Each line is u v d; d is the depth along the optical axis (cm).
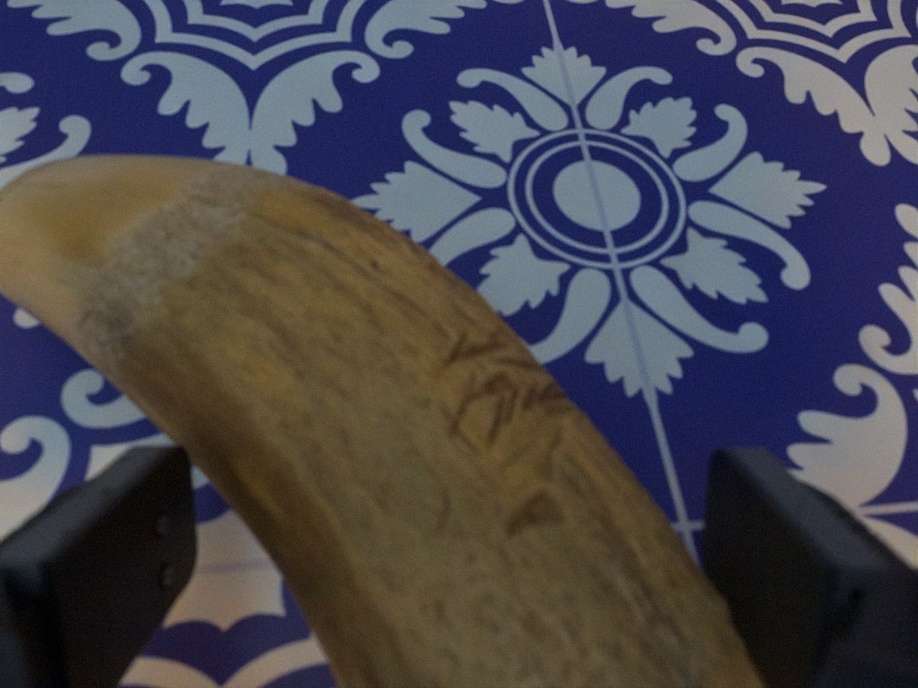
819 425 15.3
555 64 20.5
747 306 16.7
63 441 13.9
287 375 10.8
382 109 19.1
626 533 10.1
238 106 18.8
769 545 9.1
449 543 9.6
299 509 10.3
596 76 20.4
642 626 9.3
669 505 14.1
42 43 19.4
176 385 11.3
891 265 17.7
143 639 9.8
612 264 17.0
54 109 18.2
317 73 19.6
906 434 15.3
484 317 12.1
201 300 11.4
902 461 15.0
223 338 11.1
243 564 13.0
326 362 10.8
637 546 10.0
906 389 15.9
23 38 19.4
